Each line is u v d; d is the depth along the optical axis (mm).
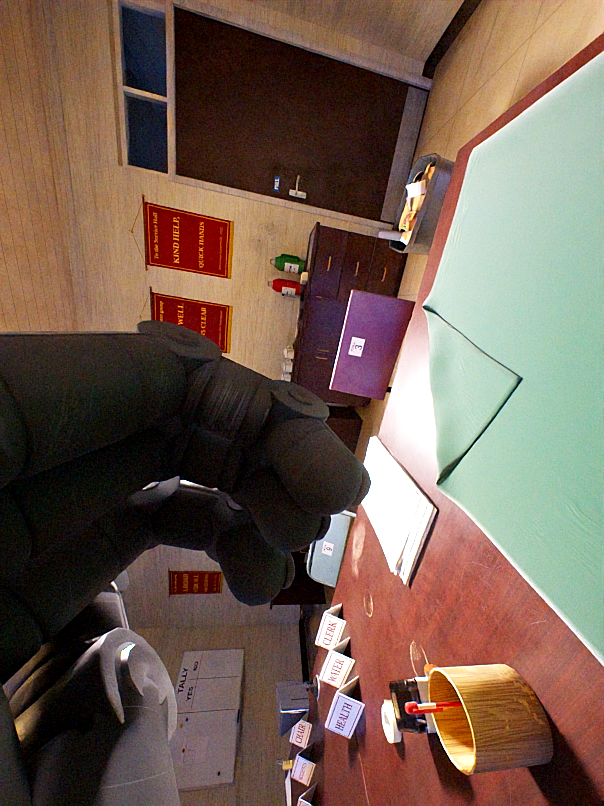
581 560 294
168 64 2039
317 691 1136
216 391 52
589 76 337
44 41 1935
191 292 2627
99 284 2514
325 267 2256
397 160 2436
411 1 1810
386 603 683
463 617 443
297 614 4585
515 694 322
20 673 50
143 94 2141
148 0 1968
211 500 74
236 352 2885
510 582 371
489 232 475
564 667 300
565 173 356
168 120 2152
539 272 376
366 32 2056
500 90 1494
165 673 60
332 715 786
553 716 305
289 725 1001
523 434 374
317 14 1988
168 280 2568
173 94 2104
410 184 1268
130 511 64
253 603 63
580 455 306
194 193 2351
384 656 666
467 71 1804
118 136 2189
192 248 2485
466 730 345
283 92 2183
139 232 2406
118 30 2004
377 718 667
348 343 1081
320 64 2148
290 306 2780
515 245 419
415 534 572
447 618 477
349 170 2422
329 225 2558
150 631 4246
